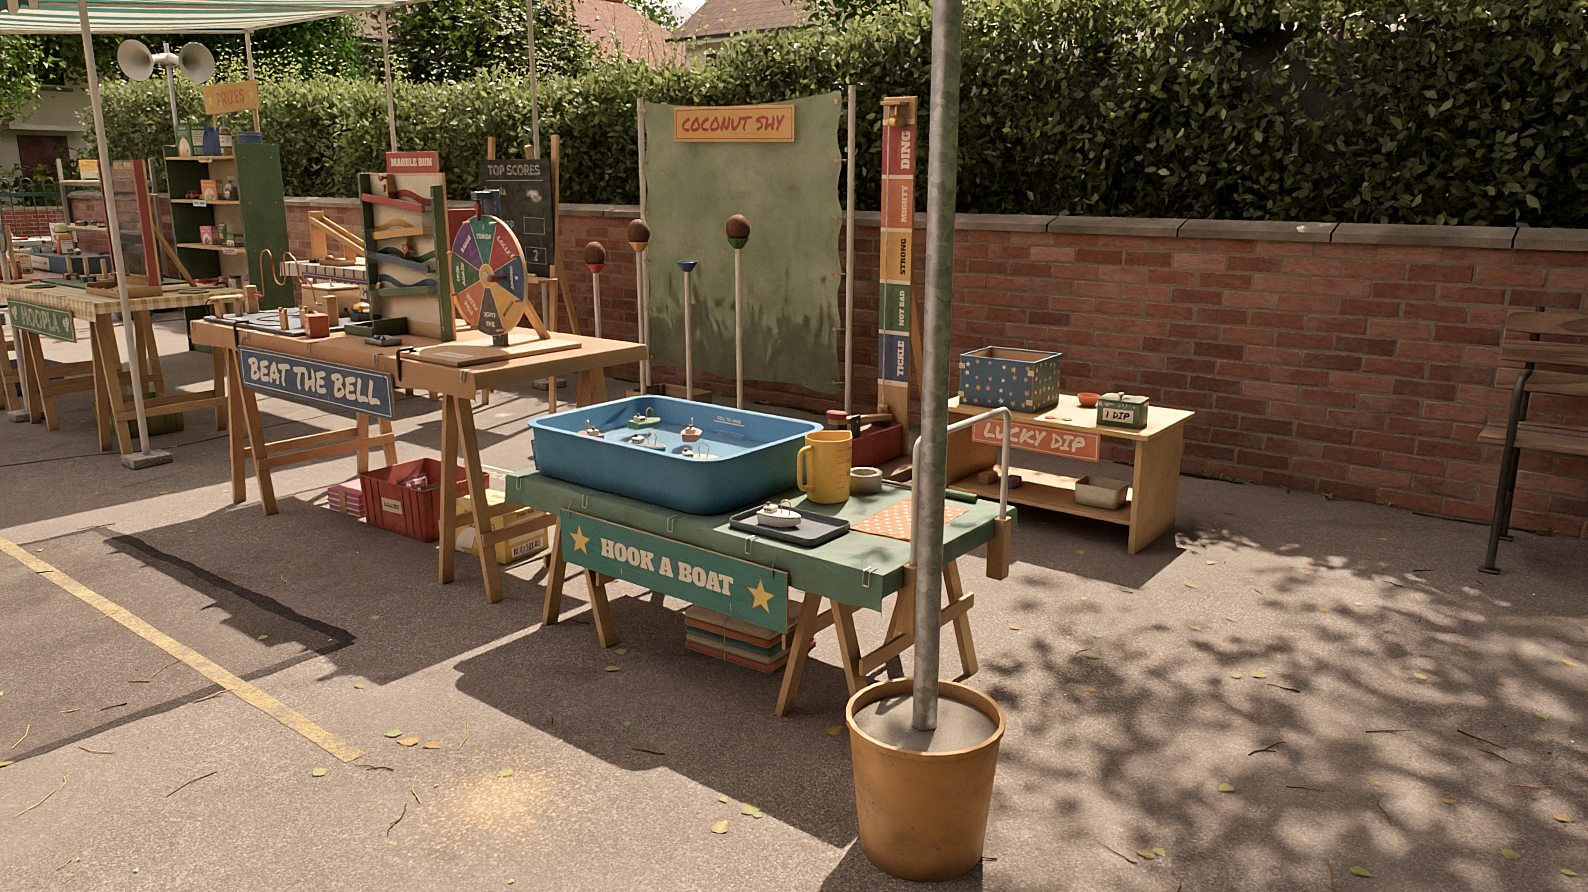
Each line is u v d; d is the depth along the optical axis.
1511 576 3.551
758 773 2.375
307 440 4.508
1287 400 4.468
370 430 5.562
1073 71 5.366
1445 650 2.996
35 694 2.731
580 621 3.183
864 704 2.152
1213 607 3.293
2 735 2.531
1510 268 3.908
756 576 2.497
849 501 2.807
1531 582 3.499
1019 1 5.434
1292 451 4.492
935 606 1.985
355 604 3.307
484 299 3.403
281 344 3.736
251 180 7.198
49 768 2.391
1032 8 5.315
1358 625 3.162
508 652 2.976
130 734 2.537
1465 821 2.201
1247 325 4.514
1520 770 2.391
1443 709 2.664
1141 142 5.038
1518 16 4.202
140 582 3.482
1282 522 4.102
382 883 2.004
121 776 2.360
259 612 3.245
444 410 3.280
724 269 5.590
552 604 3.138
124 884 2.001
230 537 3.917
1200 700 2.708
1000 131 5.434
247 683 2.789
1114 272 4.825
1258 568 3.621
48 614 3.228
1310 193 4.648
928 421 1.906
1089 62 5.422
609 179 7.602
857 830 2.169
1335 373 4.335
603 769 2.390
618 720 2.605
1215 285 4.562
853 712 2.102
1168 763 2.417
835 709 2.660
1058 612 3.253
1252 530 4.009
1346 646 3.021
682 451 2.807
